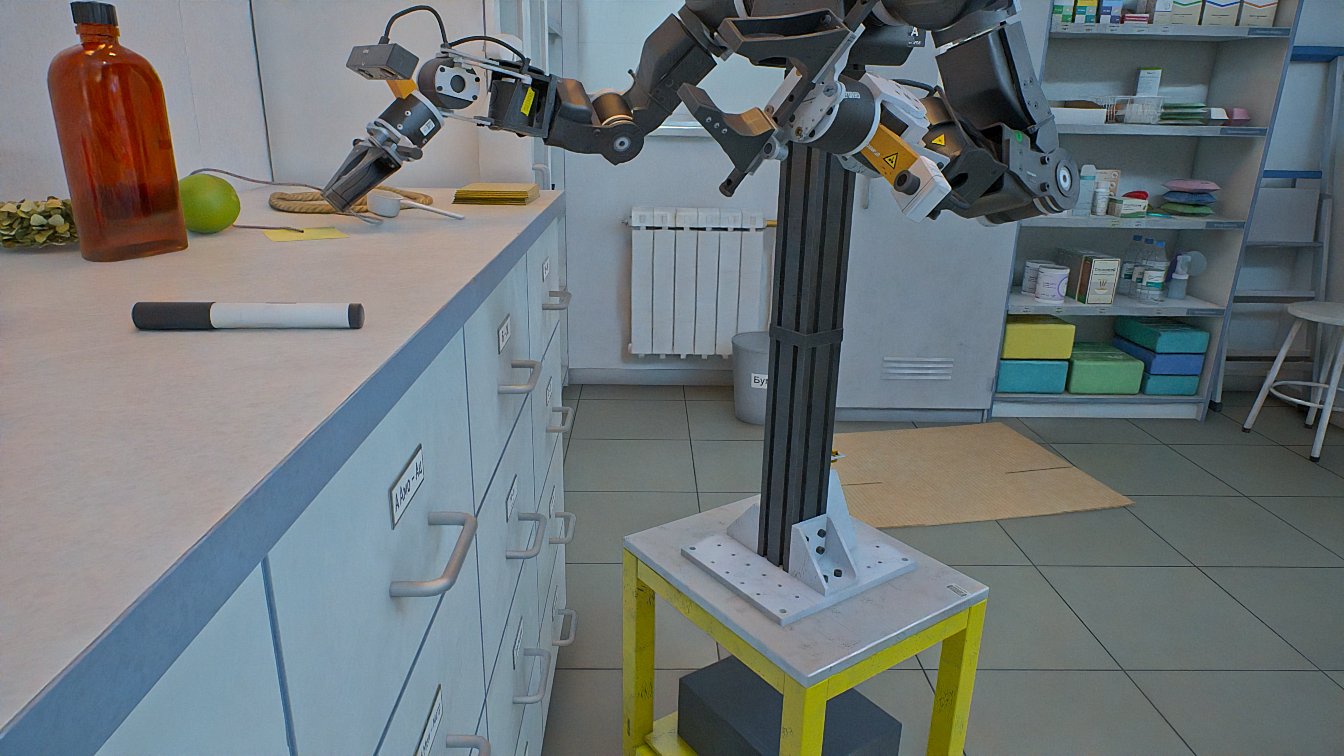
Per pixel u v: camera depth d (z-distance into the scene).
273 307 0.520
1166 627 1.796
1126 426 2.970
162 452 0.338
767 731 1.116
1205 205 2.896
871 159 0.656
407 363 0.501
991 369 2.892
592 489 2.399
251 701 0.337
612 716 1.502
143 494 0.301
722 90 2.971
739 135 0.598
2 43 0.857
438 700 0.641
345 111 1.439
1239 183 2.846
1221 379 3.038
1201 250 3.037
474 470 0.777
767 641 0.936
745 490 2.410
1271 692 1.597
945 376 2.896
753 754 1.092
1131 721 1.513
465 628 0.745
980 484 2.464
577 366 3.302
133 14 1.074
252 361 0.459
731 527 1.140
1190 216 2.907
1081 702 1.560
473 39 0.951
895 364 2.878
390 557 0.521
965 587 1.051
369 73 0.936
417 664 0.587
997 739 1.463
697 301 3.111
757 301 3.116
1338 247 3.023
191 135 1.214
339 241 0.869
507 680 0.982
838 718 1.142
